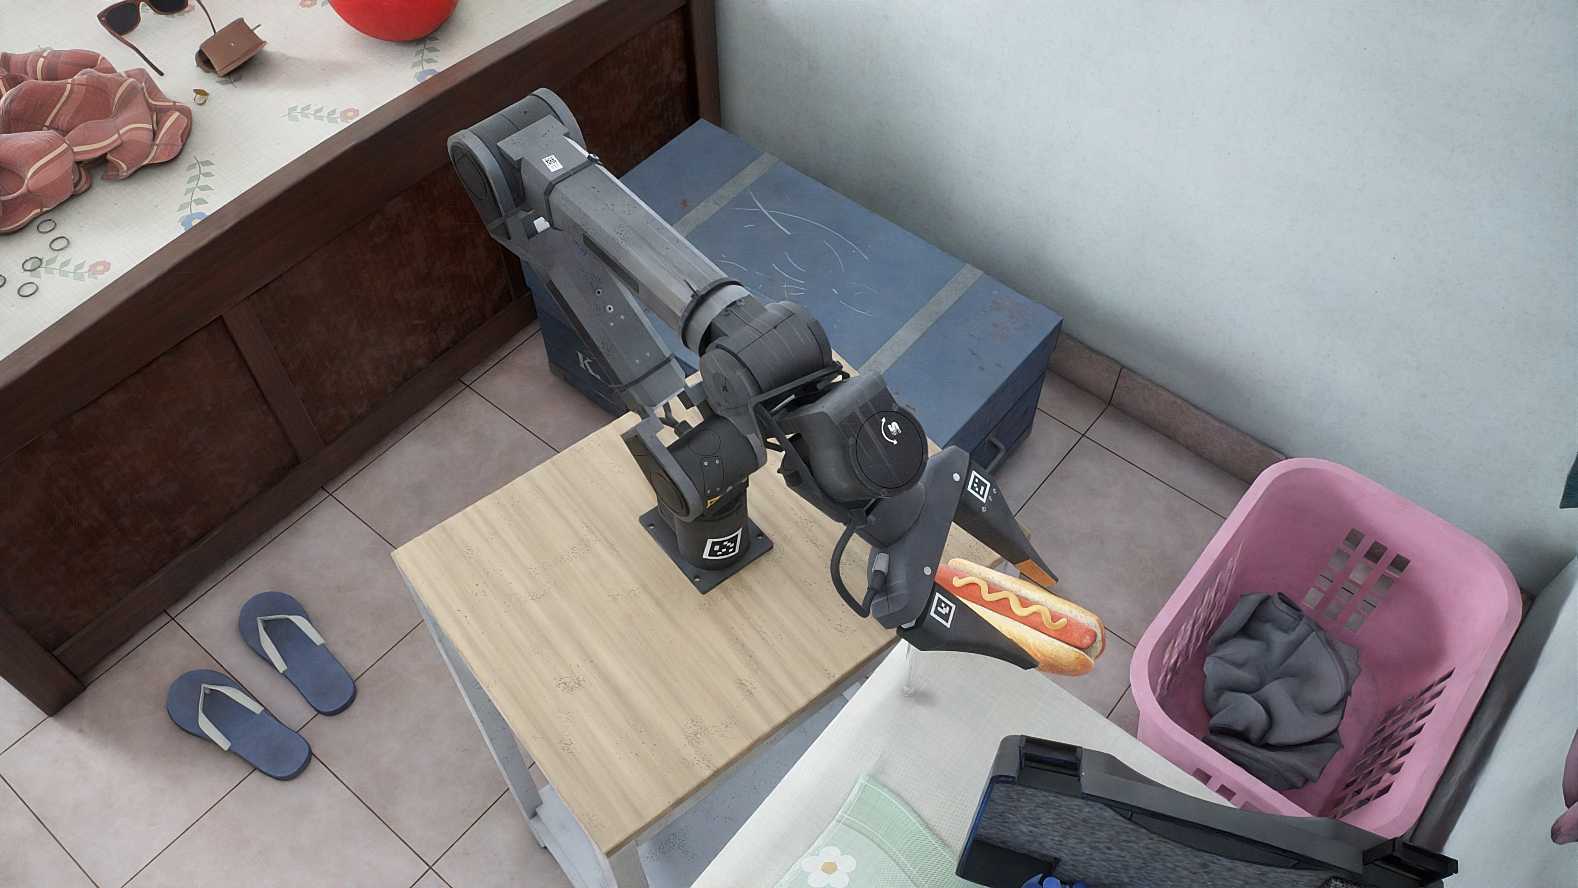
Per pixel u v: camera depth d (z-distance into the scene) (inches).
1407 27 55.85
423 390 82.83
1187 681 72.64
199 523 73.41
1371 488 66.87
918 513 32.51
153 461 68.17
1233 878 28.92
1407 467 72.20
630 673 40.05
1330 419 73.69
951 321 73.12
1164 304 76.47
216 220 63.57
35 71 70.20
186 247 62.53
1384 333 67.25
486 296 83.53
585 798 37.54
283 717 71.07
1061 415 84.76
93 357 61.01
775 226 77.90
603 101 82.55
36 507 63.64
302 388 74.32
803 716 40.34
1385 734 66.90
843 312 73.50
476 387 85.92
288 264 67.73
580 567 42.44
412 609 75.36
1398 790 58.55
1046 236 79.37
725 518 39.80
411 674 72.75
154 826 67.21
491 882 65.52
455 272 79.77
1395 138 59.63
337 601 75.66
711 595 41.81
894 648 39.28
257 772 69.08
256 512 76.21
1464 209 59.66
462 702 71.70
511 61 73.09
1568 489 54.01
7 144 64.32
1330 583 76.89
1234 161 66.44
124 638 72.92
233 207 64.10
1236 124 64.89
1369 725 70.93
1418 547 66.84
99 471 65.61
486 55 72.35
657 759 38.30
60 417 61.32
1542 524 68.55
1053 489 81.04
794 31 82.45
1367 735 69.96
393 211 72.63
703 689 39.73
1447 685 62.93
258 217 64.49
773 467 45.04
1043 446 83.15
